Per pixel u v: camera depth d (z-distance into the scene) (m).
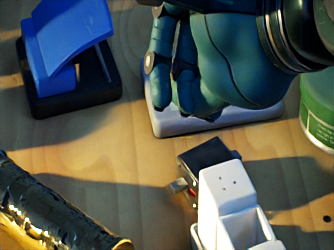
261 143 0.984
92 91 1.020
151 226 0.905
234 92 0.634
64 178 0.952
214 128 0.998
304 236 0.893
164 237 0.895
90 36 0.995
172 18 0.688
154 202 0.927
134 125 1.006
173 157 0.971
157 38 0.688
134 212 0.918
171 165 0.963
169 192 0.936
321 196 0.929
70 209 0.842
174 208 0.921
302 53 0.576
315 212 0.914
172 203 0.926
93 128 1.004
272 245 0.777
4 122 1.013
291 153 0.973
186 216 0.913
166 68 0.689
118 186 0.943
